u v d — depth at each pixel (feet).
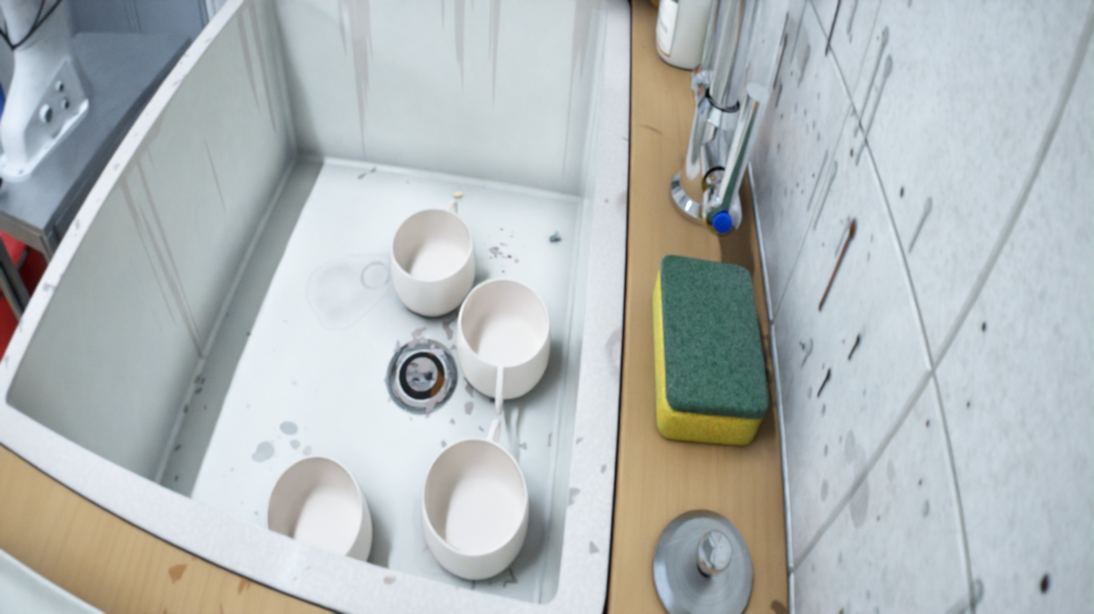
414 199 2.739
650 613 0.997
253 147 2.445
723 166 1.339
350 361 2.252
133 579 0.930
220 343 2.249
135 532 0.982
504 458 1.929
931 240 0.684
